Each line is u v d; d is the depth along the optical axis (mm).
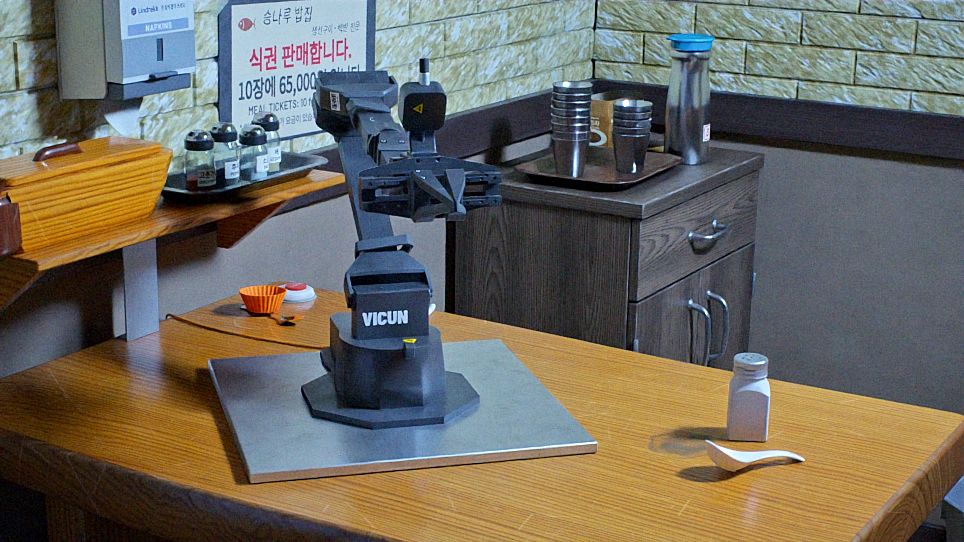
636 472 1805
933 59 3048
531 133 3198
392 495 1732
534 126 3204
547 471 1804
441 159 1731
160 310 2371
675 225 2922
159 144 2062
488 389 2021
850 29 3115
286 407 1947
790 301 3304
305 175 2318
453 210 1628
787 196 3257
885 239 3170
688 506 1717
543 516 1686
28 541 2212
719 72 3283
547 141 3301
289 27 2522
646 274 2847
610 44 3389
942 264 3122
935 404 3191
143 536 2054
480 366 2106
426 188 1657
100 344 2214
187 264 2406
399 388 1918
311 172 2357
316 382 2009
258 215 2368
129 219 2034
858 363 3257
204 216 2098
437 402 1946
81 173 1935
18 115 2080
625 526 1665
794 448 1882
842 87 3150
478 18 3004
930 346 3171
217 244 2422
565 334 2922
